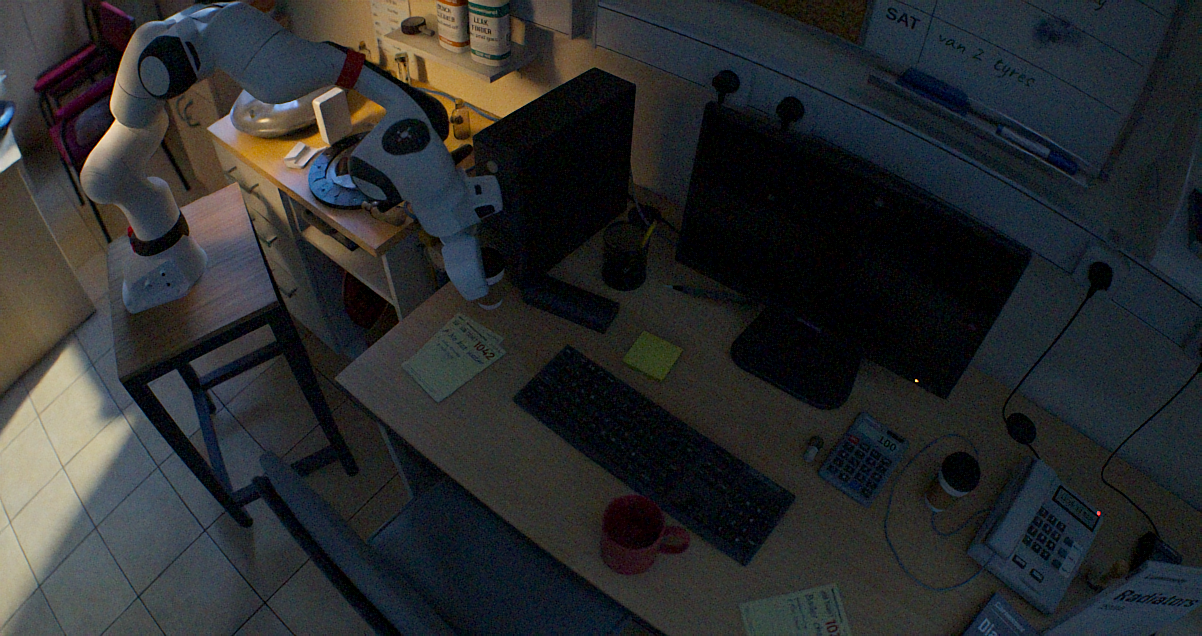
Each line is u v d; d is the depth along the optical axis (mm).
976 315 892
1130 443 1055
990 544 915
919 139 974
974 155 945
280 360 2014
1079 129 813
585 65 1351
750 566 940
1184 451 973
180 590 1498
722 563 941
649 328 1209
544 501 989
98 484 1652
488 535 1239
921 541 969
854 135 1045
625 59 1280
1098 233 861
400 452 1338
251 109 1466
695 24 1135
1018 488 968
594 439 1039
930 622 883
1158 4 621
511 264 1204
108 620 1393
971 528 983
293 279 1801
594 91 1147
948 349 951
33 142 2761
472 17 1276
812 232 976
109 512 1602
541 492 998
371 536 1227
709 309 1246
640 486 1001
